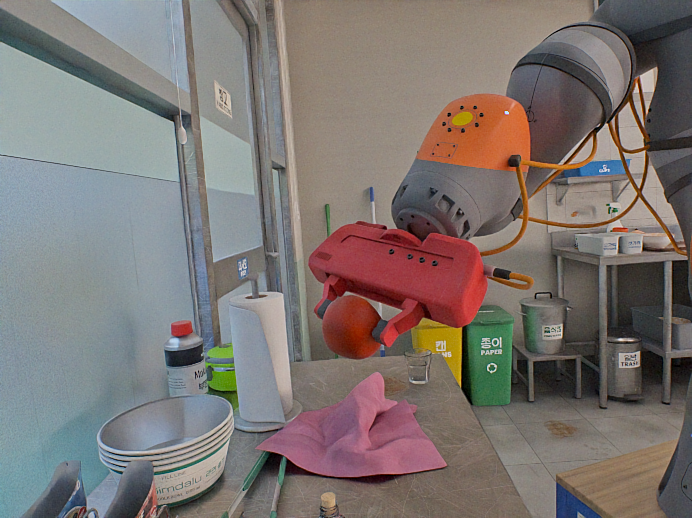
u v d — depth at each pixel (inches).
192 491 24.76
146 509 20.09
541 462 82.57
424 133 120.50
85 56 29.54
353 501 24.08
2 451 99.96
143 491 21.81
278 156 99.73
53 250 112.10
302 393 39.48
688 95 23.02
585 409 101.88
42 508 20.19
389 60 118.87
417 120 120.22
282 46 111.04
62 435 106.68
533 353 109.56
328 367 45.74
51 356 130.28
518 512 22.18
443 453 28.20
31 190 125.47
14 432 109.57
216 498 25.11
